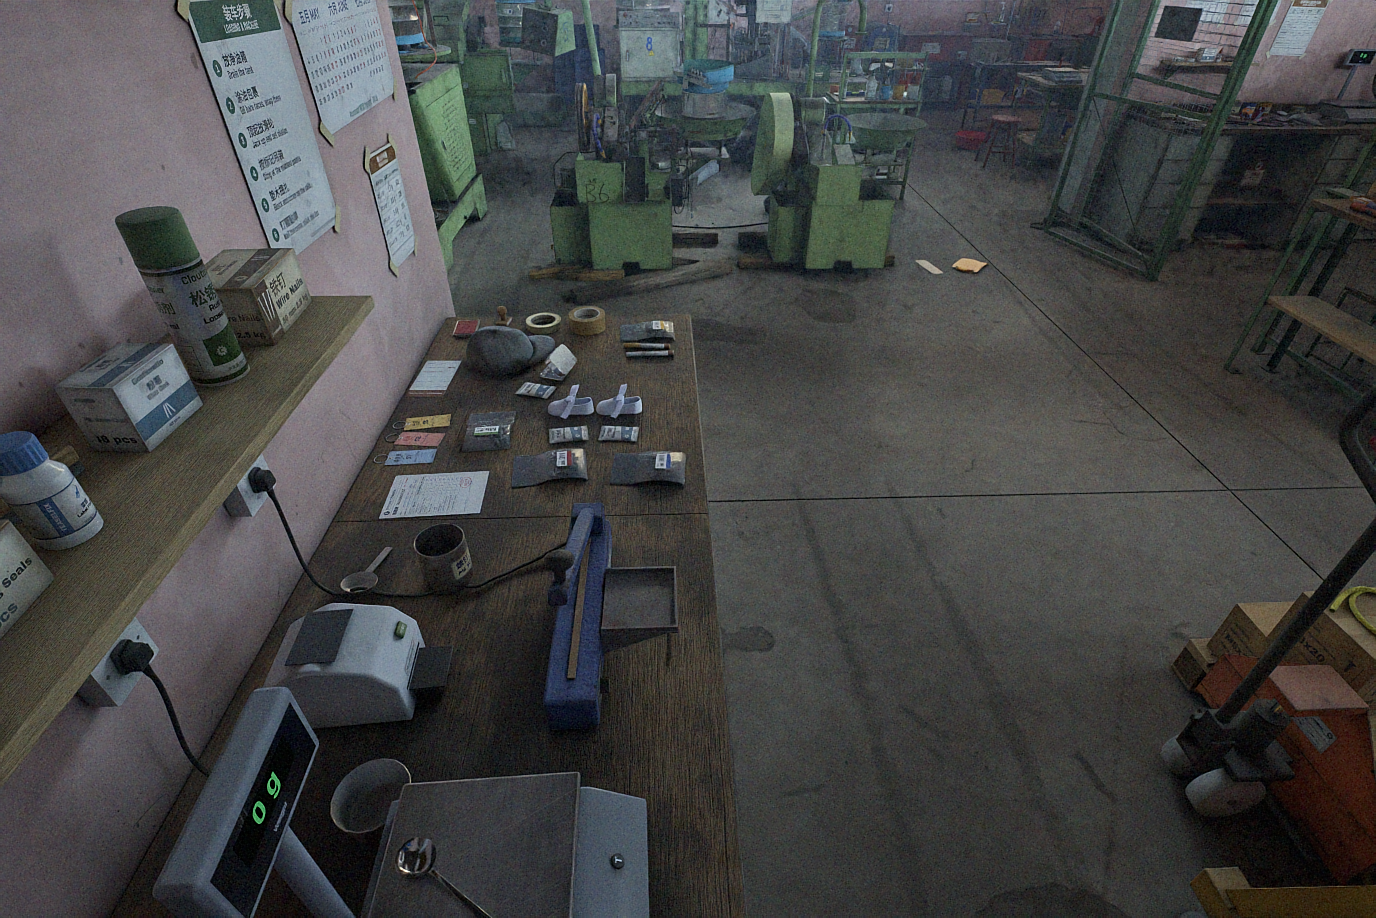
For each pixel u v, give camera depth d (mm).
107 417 722
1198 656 2074
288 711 640
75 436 772
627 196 4351
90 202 855
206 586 1055
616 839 878
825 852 1734
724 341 3963
